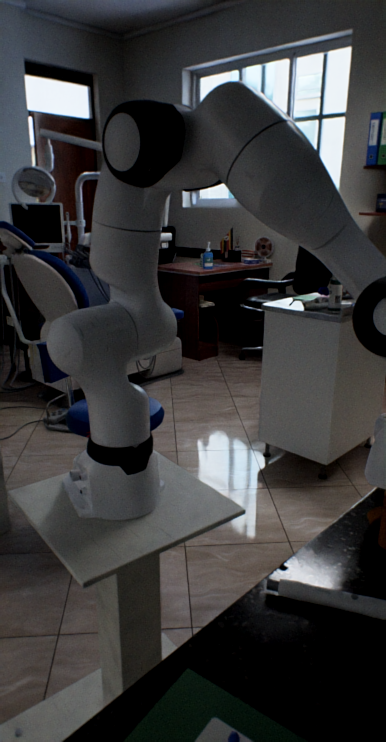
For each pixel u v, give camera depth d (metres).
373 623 0.480
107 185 0.766
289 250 4.630
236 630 0.471
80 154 5.415
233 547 1.992
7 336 4.748
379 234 4.043
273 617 0.486
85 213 5.620
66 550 0.871
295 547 1.995
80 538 0.902
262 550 1.976
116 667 1.091
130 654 1.075
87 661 1.490
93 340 0.817
